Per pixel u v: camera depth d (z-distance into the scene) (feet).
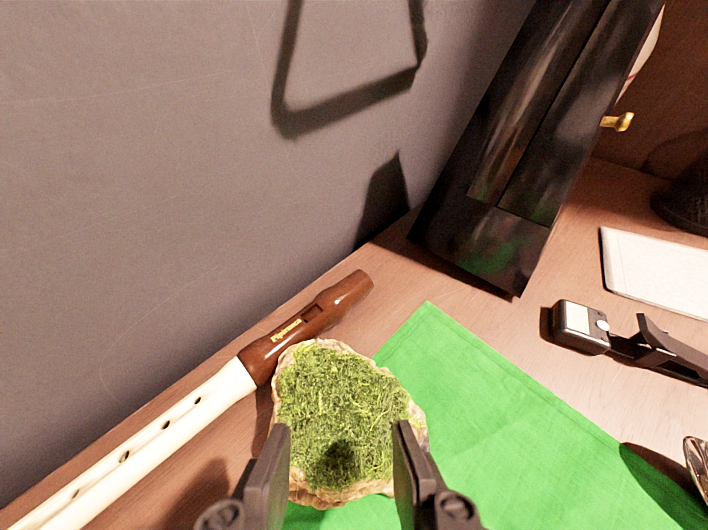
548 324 0.836
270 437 0.385
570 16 0.562
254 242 0.714
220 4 0.433
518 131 0.679
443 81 0.932
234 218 0.634
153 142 0.459
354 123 0.743
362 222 1.037
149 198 0.497
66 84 0.372
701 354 0.736
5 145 0.367
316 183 0.758
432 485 0.309
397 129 0.890
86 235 0.466
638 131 1.328
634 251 1.013
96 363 0.598
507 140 0.699
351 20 0.591
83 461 0.616
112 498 0.539
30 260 0.439
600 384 0.735
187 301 0.668
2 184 0.382
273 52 0.514
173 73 0.434
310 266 0.948
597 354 0.769
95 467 0.543
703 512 0.594
